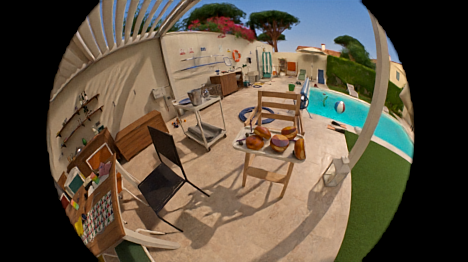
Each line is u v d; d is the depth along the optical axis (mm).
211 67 3629
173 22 1340
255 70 6021
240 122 2330
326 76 5517
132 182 894
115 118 1705
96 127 1269
